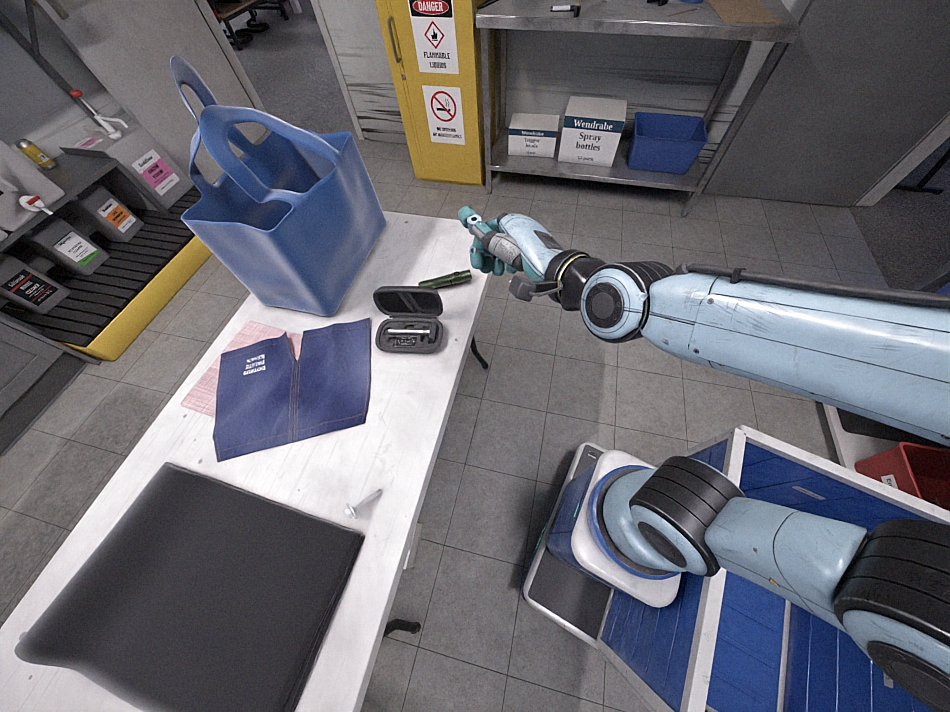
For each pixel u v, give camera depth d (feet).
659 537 1.446
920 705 1.898
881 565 0.845
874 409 0.584
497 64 6.646
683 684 1.697
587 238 6.511
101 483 4.376
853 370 0.592
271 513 1.885
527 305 5.699
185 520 1.866
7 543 4.030
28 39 5.106
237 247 2.131
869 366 0.574
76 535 1.873
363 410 2.206
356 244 2.673
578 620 3.040
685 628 1.878
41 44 5.244
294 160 2.760
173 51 6.623
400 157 8.214
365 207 2.733
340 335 2.500
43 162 5.321
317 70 11.190
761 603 3.006
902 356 0.539
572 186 7.390
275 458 2.069
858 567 0.901
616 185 7.362
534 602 3.122
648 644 2.163
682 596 2.031
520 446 4.469
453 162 7.035
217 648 1.571
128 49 5.931
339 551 1.770
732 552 1.206
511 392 4.878
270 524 1.853
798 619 2.854
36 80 5.269
